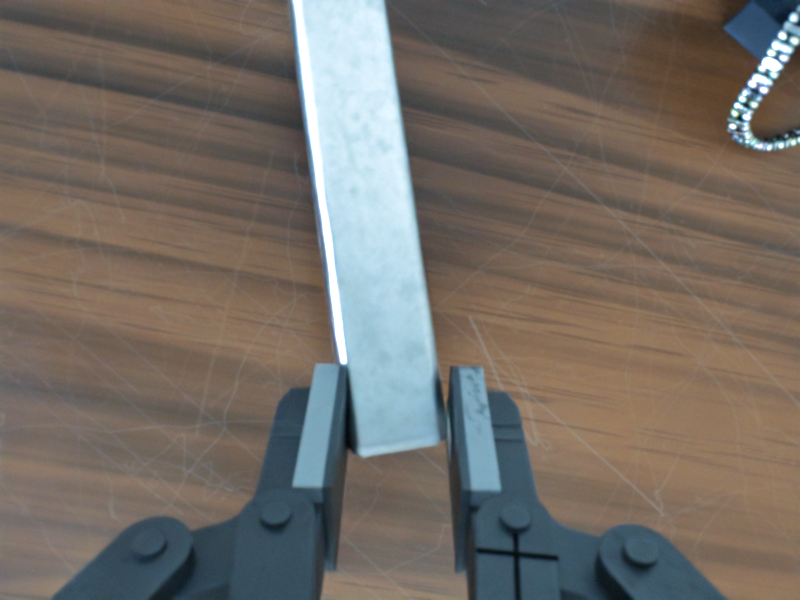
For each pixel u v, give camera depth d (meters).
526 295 0.195
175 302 0.183
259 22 0.195
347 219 0.149
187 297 0.184
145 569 0.100
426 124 0.198
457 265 0.194
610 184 0.202
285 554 0.103
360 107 0.152
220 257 0.186
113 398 0.179
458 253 0.194
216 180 0.189
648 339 0.198
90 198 0.184
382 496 0.184
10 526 0.172
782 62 0.178
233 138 0.191
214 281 0.185
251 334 0.185
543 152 0.201
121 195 0.185
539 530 0.107
